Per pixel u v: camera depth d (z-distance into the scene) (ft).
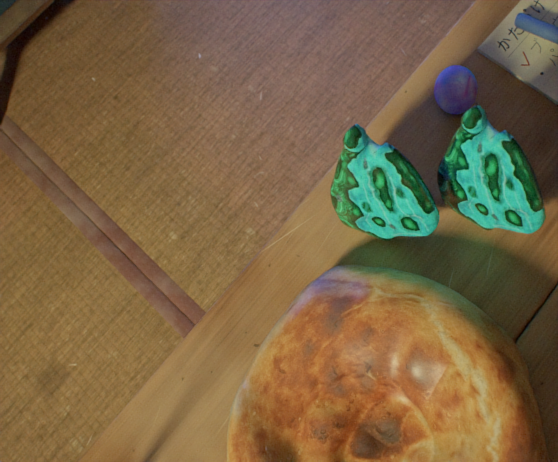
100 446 1.927
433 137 2.147
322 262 2.041
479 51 2.238
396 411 1.791
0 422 4.548
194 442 1.891
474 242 1.991
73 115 5.461
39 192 5.219
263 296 2.027
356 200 1.917
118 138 5.304
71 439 4.429
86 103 5.488
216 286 4.689
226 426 1.894
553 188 2.019
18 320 4.822
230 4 5.659
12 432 4.509
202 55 5.495
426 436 1.744
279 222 4.806
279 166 4.985
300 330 1.827
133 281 4.797
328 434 1.757
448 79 2.082
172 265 4.803
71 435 4.440
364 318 1.801
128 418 1.946
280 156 5.016
